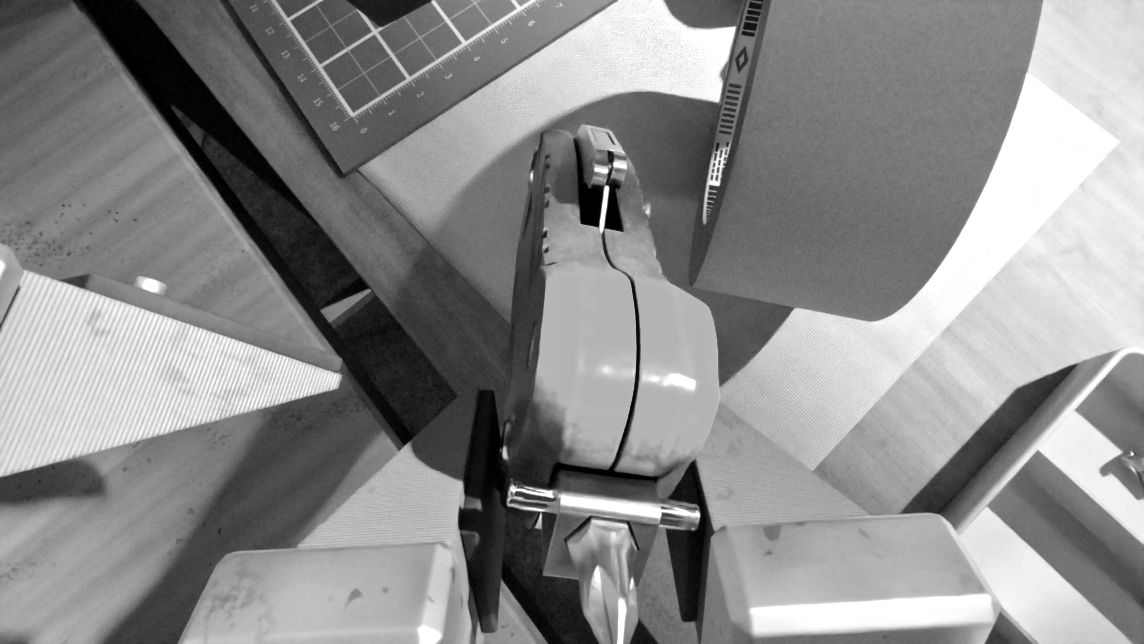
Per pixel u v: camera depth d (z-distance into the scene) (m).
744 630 0.058
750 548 0.063
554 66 0.254
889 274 0.153
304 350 0.071
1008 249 0.230
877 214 0.142
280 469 0.240
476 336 0.233
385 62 0.255
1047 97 0.242
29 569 0.237
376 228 0.243
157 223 0.264
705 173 0.232
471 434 0.086
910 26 0.128
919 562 0.061
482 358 0.231
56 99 0.278
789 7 0.130
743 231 0.152
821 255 0.152
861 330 0.227
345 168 0.246
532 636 0.226
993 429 0.218
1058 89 0.243
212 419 0.063
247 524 0.237
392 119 0.249
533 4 0.257
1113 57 0.245
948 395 0.221
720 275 0.169
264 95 0.257
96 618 0.232
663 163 0.243
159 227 0.263
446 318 0.235
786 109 0.134
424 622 0.058
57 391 0.054
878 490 0.215
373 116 0.250
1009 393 0.220
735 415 0.086
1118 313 0.224
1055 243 0.231
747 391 0.224
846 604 0.058
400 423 0.284
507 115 0.250
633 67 0.252
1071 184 0.234
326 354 0.073
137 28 0.456
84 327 0.055
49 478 0.243
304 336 0.251
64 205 0.267
